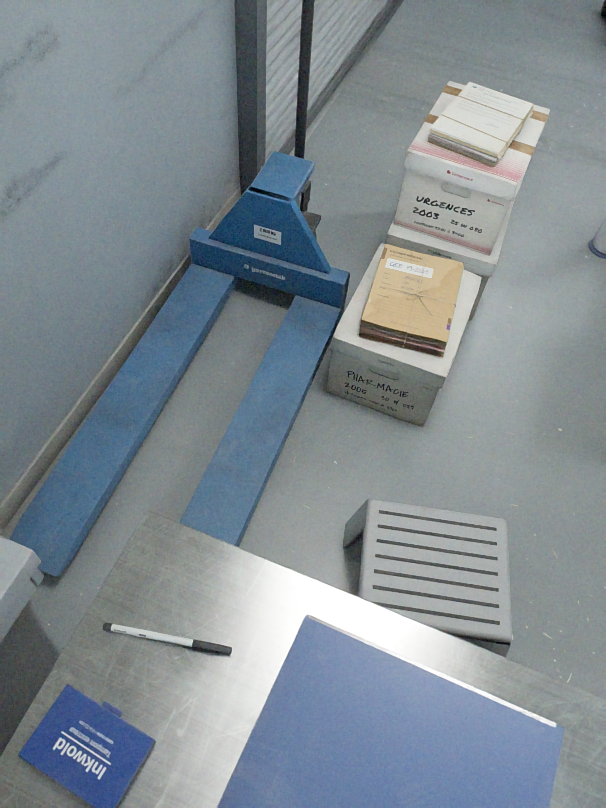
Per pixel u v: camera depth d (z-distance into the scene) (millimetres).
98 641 711
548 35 3422
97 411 1840
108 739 644
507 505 1837
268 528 1758
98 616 726
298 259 2033
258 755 641
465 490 1857
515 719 648
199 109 1955
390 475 1871
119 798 617
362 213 2522
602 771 666
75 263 1619
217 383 2023
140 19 1527
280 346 2012
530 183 2689
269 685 695
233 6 1934
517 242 2476
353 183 2625
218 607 739
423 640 731
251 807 615
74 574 1658
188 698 683
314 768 632
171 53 1703
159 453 1871
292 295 2254
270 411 1872
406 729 648
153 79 1665
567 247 2475
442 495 1844
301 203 2144
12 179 1309
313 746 643
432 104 2986
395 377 1840
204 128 2029
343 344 1808
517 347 2175
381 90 3030
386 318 1763
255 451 1794
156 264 2039
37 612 879
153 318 2133
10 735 938
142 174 1774
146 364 1944
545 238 2498
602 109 3041
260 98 2177
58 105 1362
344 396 2007
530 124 1974
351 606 748
